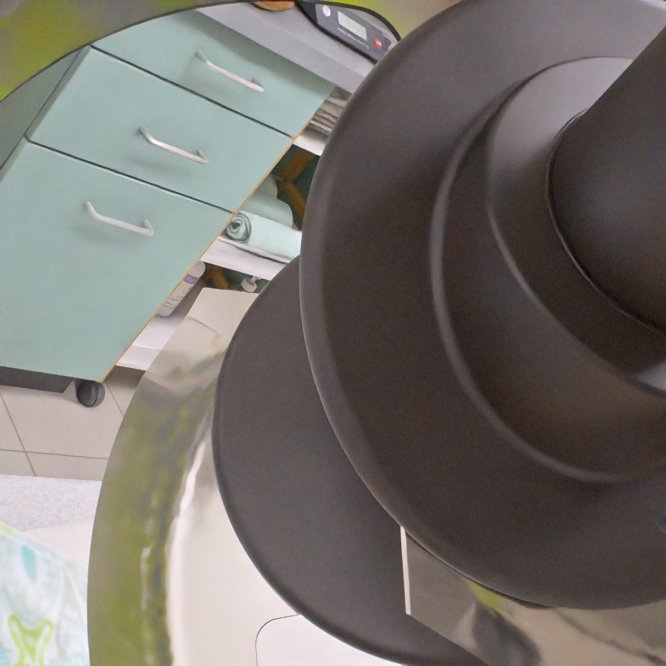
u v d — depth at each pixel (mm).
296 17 1850
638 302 78
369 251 86
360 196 86
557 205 81
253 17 1648
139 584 116
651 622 94
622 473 91
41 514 551
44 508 556
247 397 122
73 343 2033
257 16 1652
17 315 1905
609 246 77
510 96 85
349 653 635
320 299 84
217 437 120
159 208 1887
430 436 86
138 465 120
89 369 2112
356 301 85
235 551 117
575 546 89
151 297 2048
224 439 120
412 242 87
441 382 87
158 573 117
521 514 88
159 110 1728
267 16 1700
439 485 86
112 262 1927
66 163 1712
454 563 87
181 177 1859
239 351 124
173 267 2017
